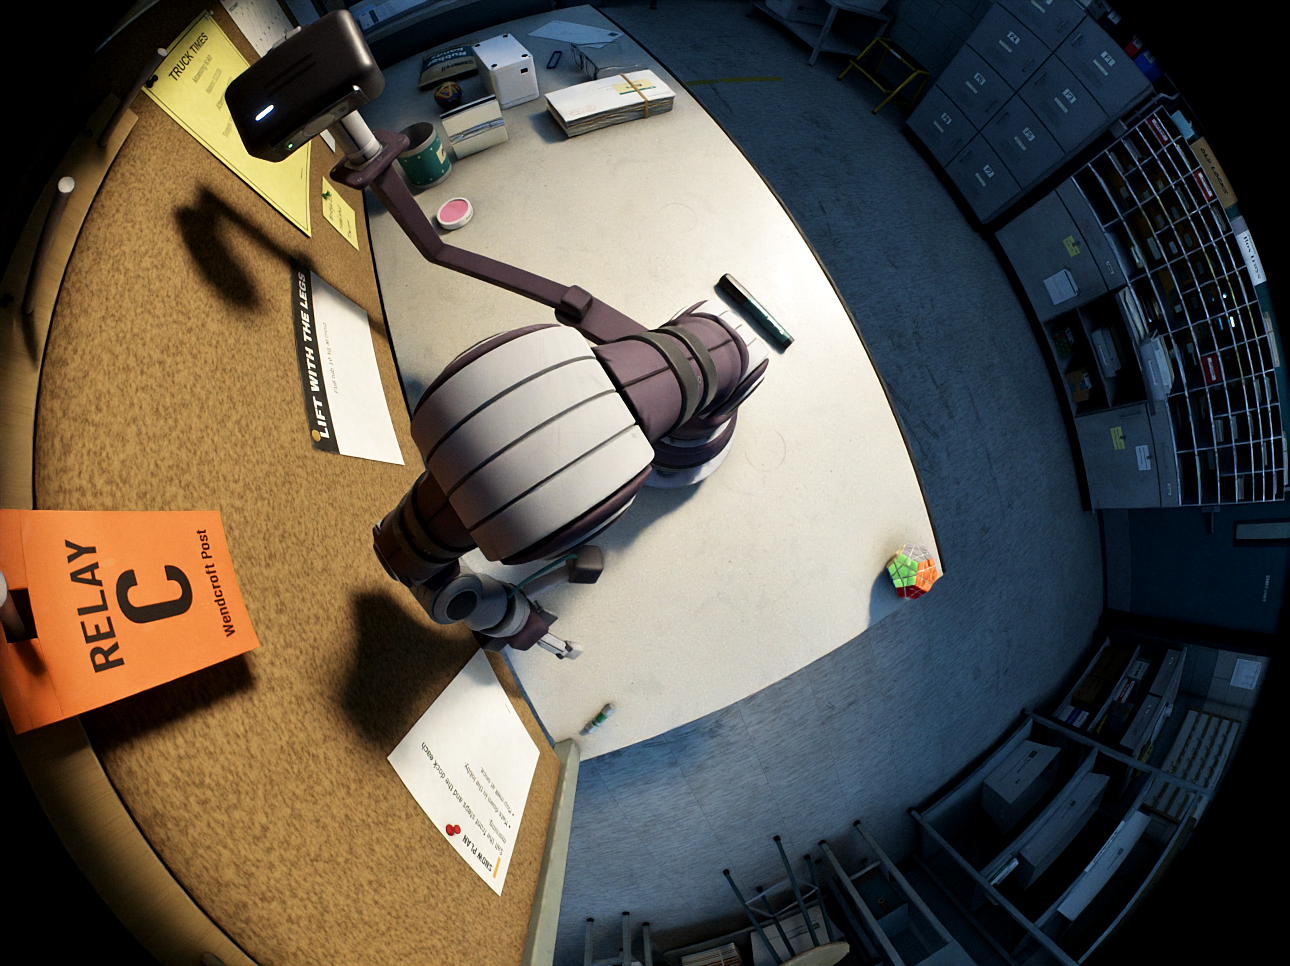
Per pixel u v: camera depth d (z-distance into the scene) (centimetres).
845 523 51.8
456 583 22.8
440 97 51.8
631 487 9.9
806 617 50.8
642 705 49.7
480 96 56.3
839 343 53.5
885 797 128.6
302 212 28.6
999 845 87.7
